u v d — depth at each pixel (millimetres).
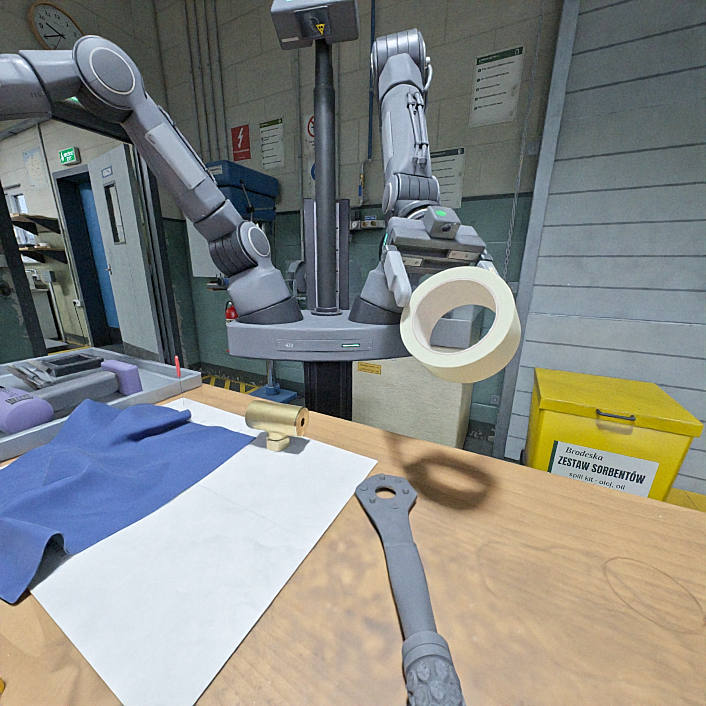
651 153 1331
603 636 227
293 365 2673
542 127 1551
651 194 1361
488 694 195
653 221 1378
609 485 1208
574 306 1585
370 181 2000
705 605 248
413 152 456
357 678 202
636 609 245
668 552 294
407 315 317
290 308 743
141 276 2859
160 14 2421
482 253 373
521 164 1625
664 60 1286
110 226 3023
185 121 2564
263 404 438
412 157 454
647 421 1094
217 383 2994
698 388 1407
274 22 657
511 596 253
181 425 505
